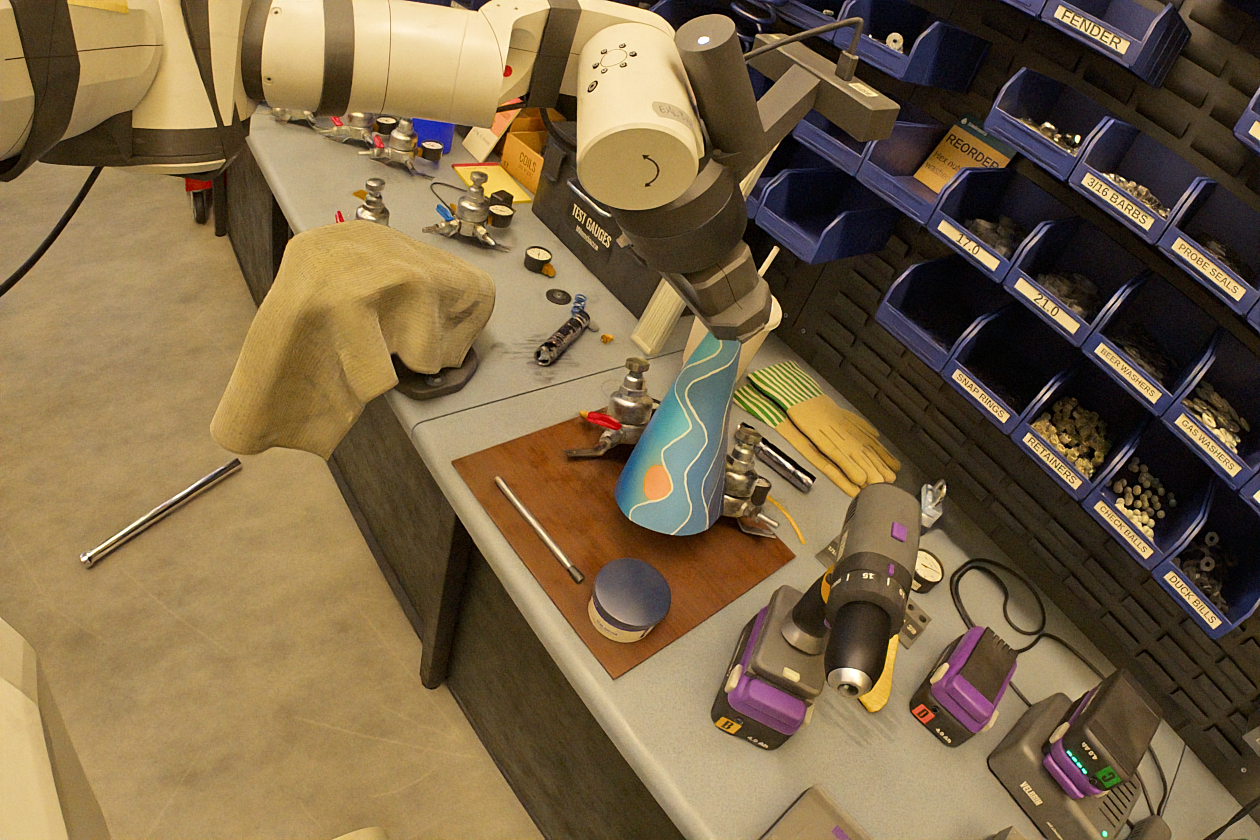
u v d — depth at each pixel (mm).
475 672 1193
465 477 737
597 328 1010
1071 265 737
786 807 560
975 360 767
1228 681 661
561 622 646
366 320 659
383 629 1401
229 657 1232
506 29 331
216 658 1220
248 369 675
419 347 732
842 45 713
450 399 824
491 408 834
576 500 760
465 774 1224
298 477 1615
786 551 793
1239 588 564
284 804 1064
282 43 296
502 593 992
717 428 635
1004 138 606
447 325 785
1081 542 807
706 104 372
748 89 367
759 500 811
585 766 938
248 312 1984
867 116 397
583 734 911
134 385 1637
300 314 648
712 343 603
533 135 1337
